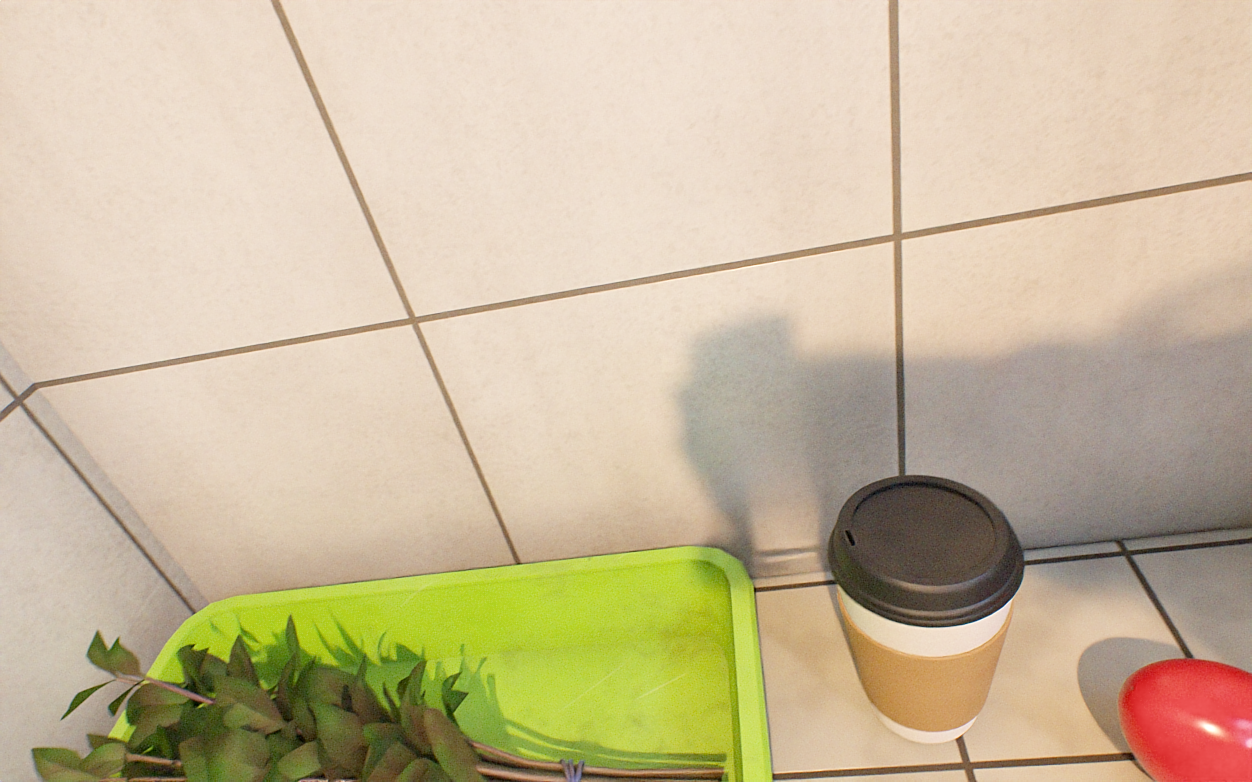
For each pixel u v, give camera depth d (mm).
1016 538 278
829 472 374
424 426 371
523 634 400
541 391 355
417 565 430
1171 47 258
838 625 381
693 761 338
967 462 366
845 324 326
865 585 272
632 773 315
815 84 270
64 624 366
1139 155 279
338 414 370
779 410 354
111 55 278
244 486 402
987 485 373
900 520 286
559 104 279
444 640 407
